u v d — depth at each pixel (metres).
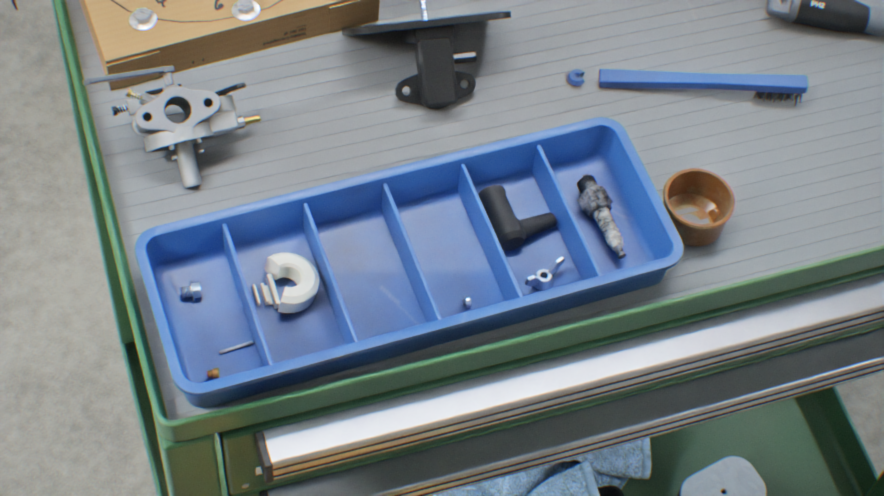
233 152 1.146
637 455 1.764
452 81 1.155
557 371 1.089
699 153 1.169
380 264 1.099
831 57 1.229
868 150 1.181
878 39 1.243
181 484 1.083
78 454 1.926
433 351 1.065
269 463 1.038
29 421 1.946
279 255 1.072
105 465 1.920
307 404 1.040
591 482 1.689
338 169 1.143
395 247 1.107
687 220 1.136
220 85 1.179
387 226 1.116
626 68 1.210
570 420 1.175
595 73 1.205
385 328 1.071
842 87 1.213
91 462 1.921
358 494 1.133
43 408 1.957
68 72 1.378
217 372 1.037
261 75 1.186
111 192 1.121
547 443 1.163
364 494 1.133
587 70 1.207
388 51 1.206
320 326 1.069
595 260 1.110
